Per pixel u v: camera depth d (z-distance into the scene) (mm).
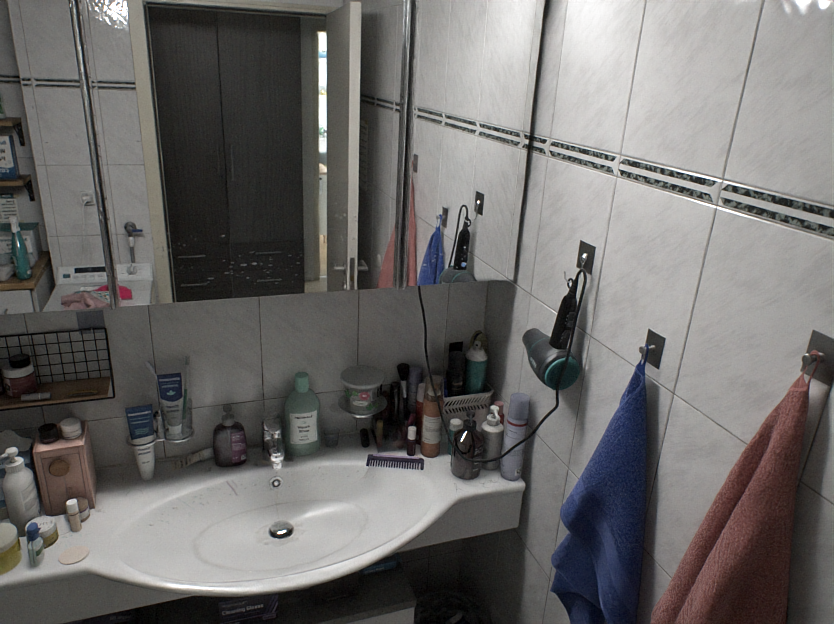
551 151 1394
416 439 1731
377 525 1543
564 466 1448
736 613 917
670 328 1087
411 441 1663
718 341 988
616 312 1223
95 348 1461
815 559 858
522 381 1606
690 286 1035
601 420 1298
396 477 1627
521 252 1558
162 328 1495
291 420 1619
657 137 1080
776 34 851
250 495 1587
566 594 1383
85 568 1274
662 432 1127
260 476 1593
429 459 1674
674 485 1108
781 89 850
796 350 860
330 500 1636
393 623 1607
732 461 981
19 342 1396
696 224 1012
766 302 899
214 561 1432
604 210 1234
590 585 1273
